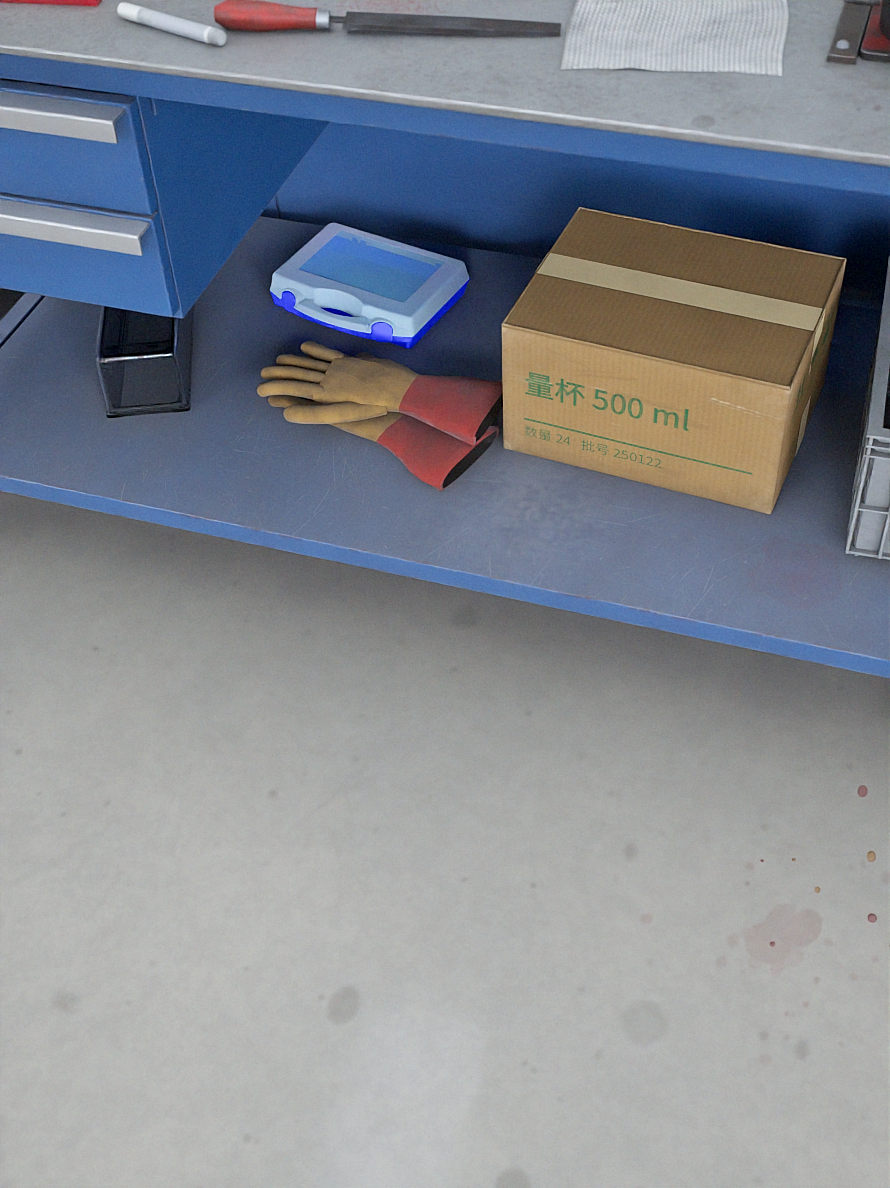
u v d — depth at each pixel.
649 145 1.331
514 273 2.243
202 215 1.670
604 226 1.961
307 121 1.897
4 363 2.141
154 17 1.430
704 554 1.815
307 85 1.354
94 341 2.168
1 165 1.578
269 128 1.793
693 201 2.176
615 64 1.349
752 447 1.794
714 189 2.152
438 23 1.403
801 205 2.125
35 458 1.992
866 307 2.208
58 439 2.017
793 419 1.812
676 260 1.901
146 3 1.480
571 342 1.796
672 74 1.336
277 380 2.012
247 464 1.965
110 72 1.462
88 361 2.136
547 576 1.800
